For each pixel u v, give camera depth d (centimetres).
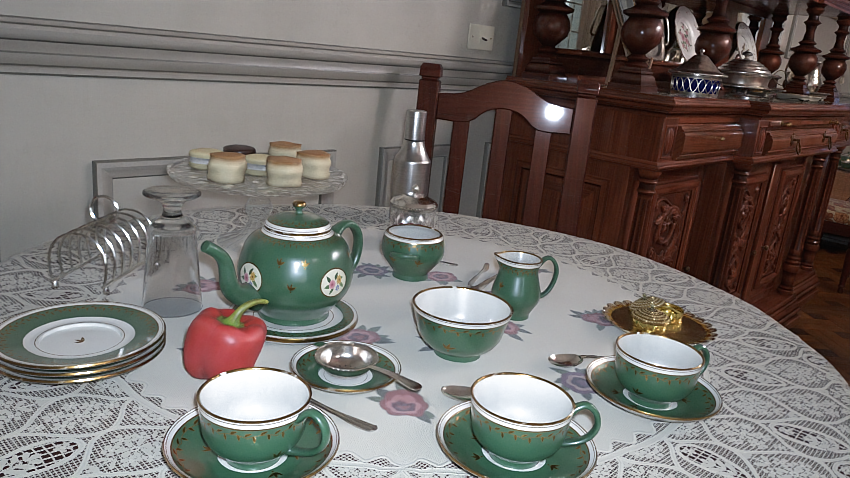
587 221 195.2
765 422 73.2
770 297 293.9
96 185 129.2
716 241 231.4
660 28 179.1
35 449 56.5
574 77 204.6
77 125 125.3
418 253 102.2
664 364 77.4
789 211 284.9
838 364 285.7
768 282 292.0
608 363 79.7
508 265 92.2
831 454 68.5
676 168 187.5
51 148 123.1
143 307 78.1
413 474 58.4
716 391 74.4
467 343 76.8
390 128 182.6
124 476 53.9
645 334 77.5
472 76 198.7
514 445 56.8
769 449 67.8
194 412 60.3
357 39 166.8
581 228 196.6
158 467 55.6
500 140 174.8
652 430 69.4
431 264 104.2
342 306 89.6
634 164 182.0
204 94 141.7
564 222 174.1
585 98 168.1
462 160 177.4
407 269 104.0
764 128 215.3
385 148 181.2
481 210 218.8
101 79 126.3
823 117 260.8
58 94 121.6
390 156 184.0
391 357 75.7
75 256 100.9
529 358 83.0
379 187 183.5
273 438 53.3
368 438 62.9
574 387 76.8
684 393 70.6
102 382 67.6
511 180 211.9
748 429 71.3
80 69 122.2
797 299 303.6
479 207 218.4
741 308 109.3
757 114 209.6
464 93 173.8
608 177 189.1
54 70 119.1
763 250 271.5
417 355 80.7
